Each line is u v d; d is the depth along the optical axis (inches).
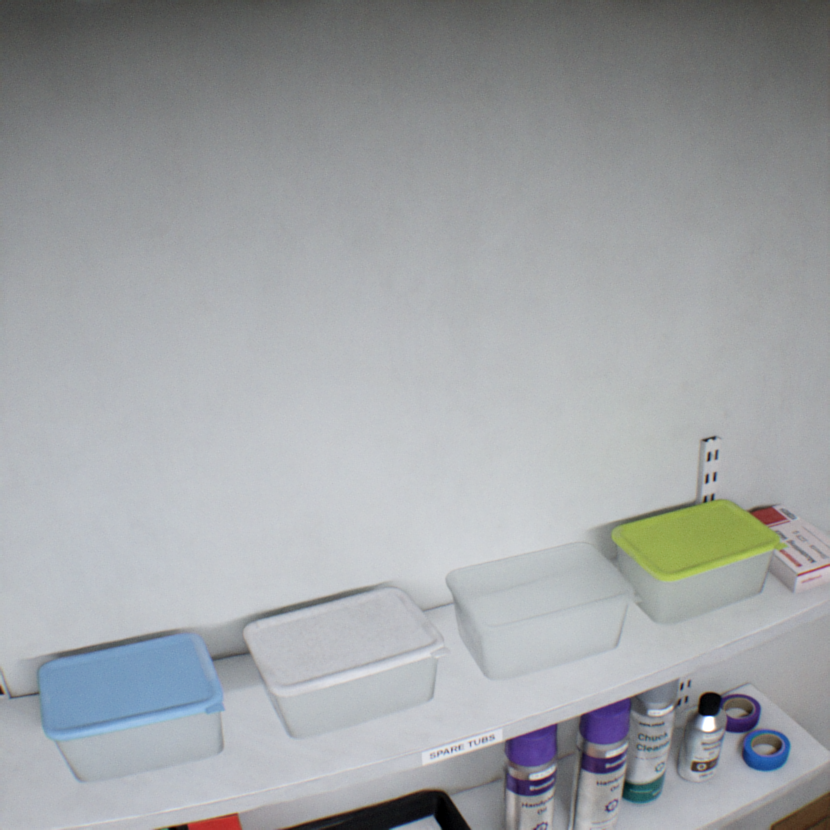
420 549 41.55
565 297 39.98
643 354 42.48
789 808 63.19
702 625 39.02
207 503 37.18
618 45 36.92
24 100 29.51
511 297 39.04
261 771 32.22
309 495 38.70
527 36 35.41
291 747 33.52
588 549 45.14
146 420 35.14
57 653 36.86
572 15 35.75
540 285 39.35
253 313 35.33
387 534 40.68
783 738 46.85
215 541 37.85
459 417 40.03
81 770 31.97
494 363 39.78
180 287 33.97
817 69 41.05
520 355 40.11
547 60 36.06
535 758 38.63
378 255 36.36
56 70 29.58
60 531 35.25
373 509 40.01
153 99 31.26
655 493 45.56
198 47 31.18
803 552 41.60
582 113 37.40
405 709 35.46
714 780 45.71
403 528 40.87
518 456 41.78
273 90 32.73
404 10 33.35
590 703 35.44
